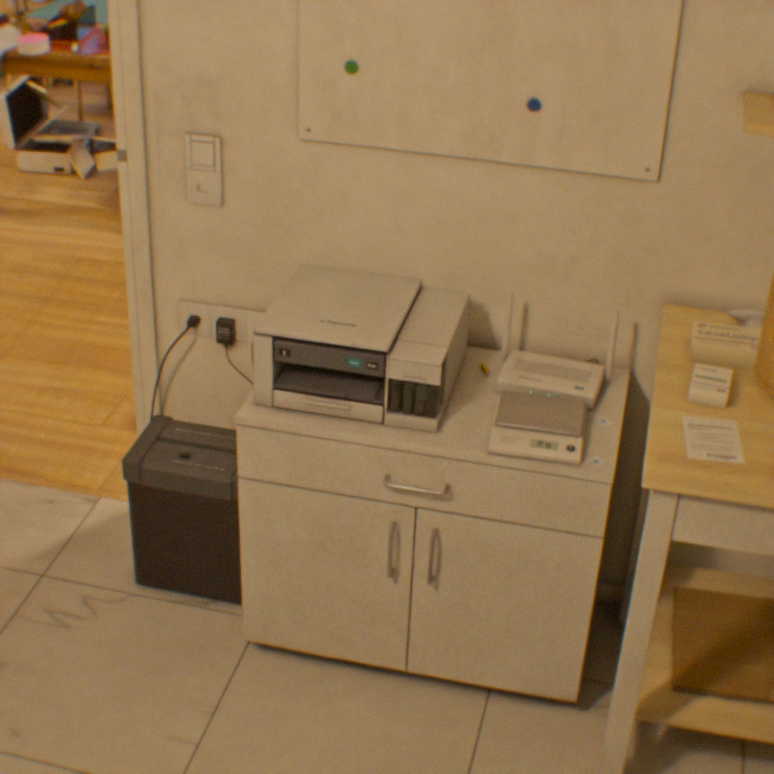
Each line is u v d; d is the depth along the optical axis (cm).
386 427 269.0
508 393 274.9
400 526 275.6
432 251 293.3
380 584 285.0
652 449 231.8
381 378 274.0
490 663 289.0
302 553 285.9
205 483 306.5
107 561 337.5
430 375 260.6
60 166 573.4
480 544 272.9
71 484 367.2
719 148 265.3
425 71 271.2
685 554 318.0
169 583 326.2
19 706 289.9
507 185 280.9
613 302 288.8
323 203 293.8
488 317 298.3
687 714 268.8
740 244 274.7
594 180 275.6
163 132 294.3
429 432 267.8
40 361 428.2
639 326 290.2
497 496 265.7
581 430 263.1
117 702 292.6
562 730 289.8
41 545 342.2
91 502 360.0
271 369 269.2
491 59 266.4
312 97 280.2
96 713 289.3
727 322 276.8
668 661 283.2
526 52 263.9
